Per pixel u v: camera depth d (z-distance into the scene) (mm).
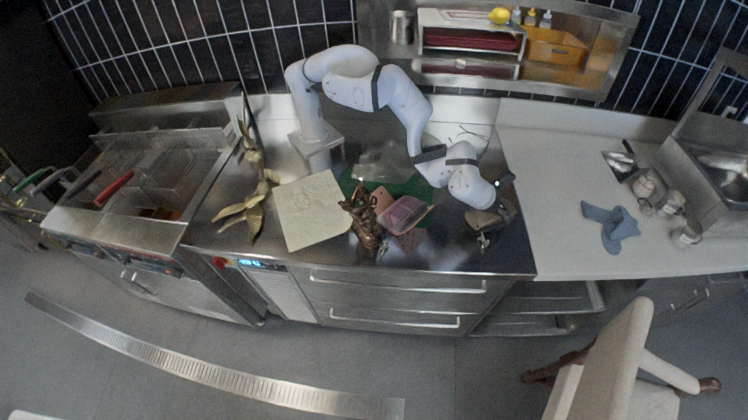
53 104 1025
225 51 1053
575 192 879
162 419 1117
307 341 1438
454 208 868
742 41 611
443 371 1293
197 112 1097
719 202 600
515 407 1127
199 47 1042
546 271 698
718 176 782
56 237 965
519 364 1268
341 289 964
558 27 1297
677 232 683
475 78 1023
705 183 660
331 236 825
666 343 1167
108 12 906
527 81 1000
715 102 833
